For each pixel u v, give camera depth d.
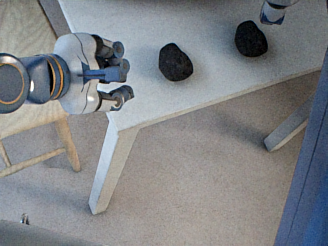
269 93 1.675
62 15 1.701
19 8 1.199
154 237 1.554
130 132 0.938
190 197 1.586
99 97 0.701
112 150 1.019
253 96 1.669
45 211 1.556
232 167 1.613
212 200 1.587
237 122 1.647
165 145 1.618
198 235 1.561
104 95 0.724
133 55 0.862
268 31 0.885
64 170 1.586
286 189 1.606
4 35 1.184
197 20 0.883
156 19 0.879
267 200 1.595
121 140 0.963
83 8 0.877
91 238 1.545
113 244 1.544
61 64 0.648
